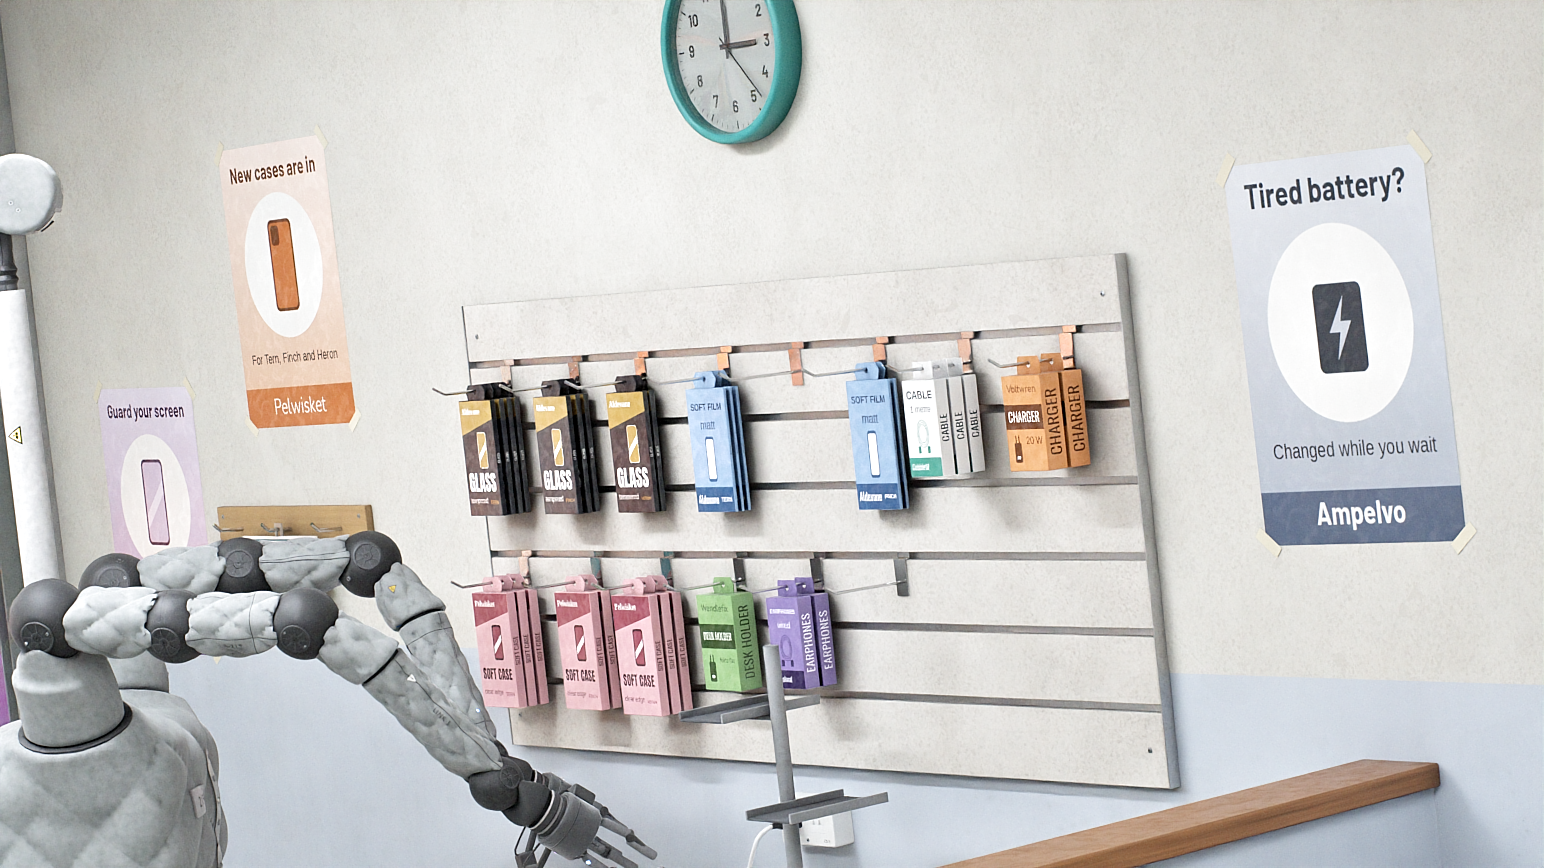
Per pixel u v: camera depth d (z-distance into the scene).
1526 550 4.837
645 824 6.304
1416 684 5.004
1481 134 4.813
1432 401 4.926
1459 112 4.835
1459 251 4.863
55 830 5.769
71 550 7.636
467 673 6.071
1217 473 5.232
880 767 5.809
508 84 6.348
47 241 7.564
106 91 7.326
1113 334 5.324
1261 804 4.830
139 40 7.213
